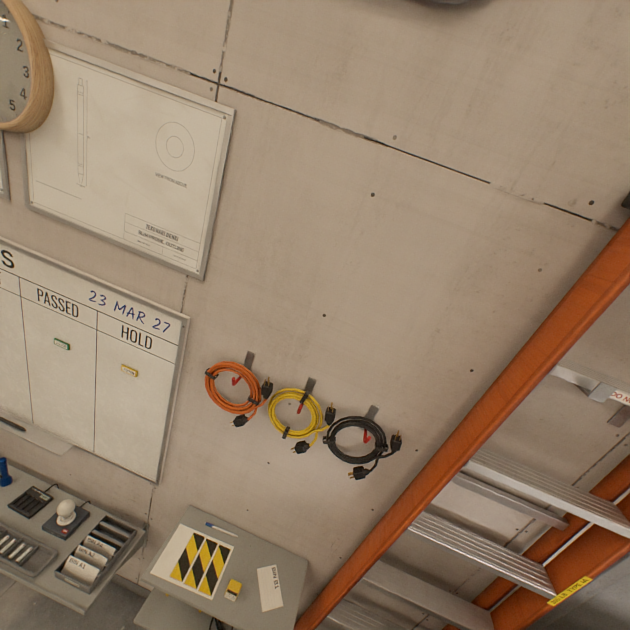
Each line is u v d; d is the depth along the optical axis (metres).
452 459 0.719
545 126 0.554
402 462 0.910
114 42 0.658
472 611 0.960
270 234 0.740
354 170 0.649
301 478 1.029
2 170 0.830
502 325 0.700
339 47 0.576
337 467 0.975
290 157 0.667
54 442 1.209
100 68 0.681
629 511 0.701
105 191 0.790
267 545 1.185
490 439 0.816
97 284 0.892
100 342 0.982
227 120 0.660
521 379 0.613
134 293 0.894
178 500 1.231
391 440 0.842
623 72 0.506
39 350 1.060
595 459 0.772
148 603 1.165
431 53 0.551
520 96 0.546
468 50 0.538
